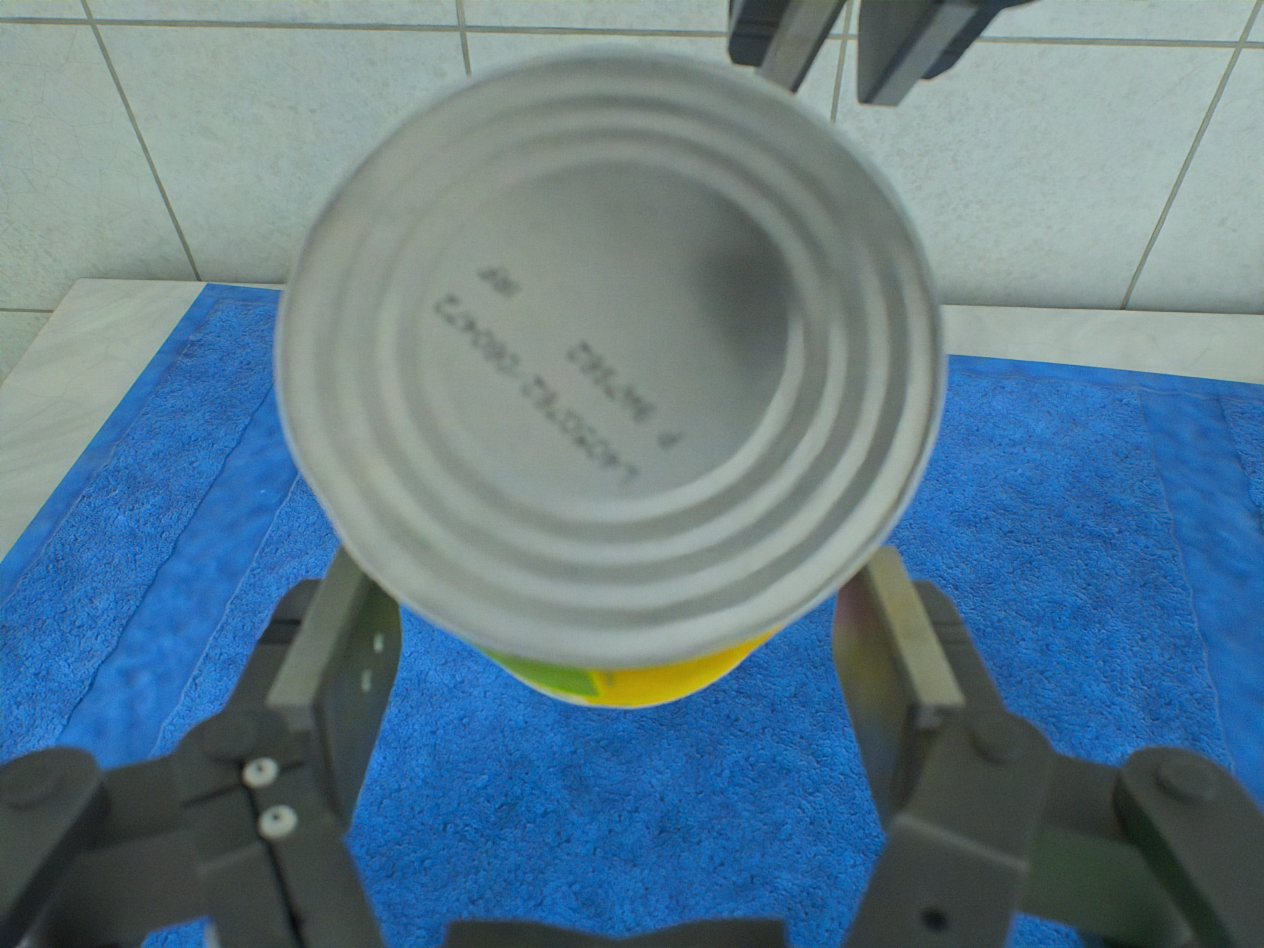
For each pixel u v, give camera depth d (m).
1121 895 0.106
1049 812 0.107
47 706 0.316
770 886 0.277
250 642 0.331
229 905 0.084
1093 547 0.356
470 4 0.388
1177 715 0.311
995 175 0.430
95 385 0.422
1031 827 0.099
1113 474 0.379
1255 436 0.392
